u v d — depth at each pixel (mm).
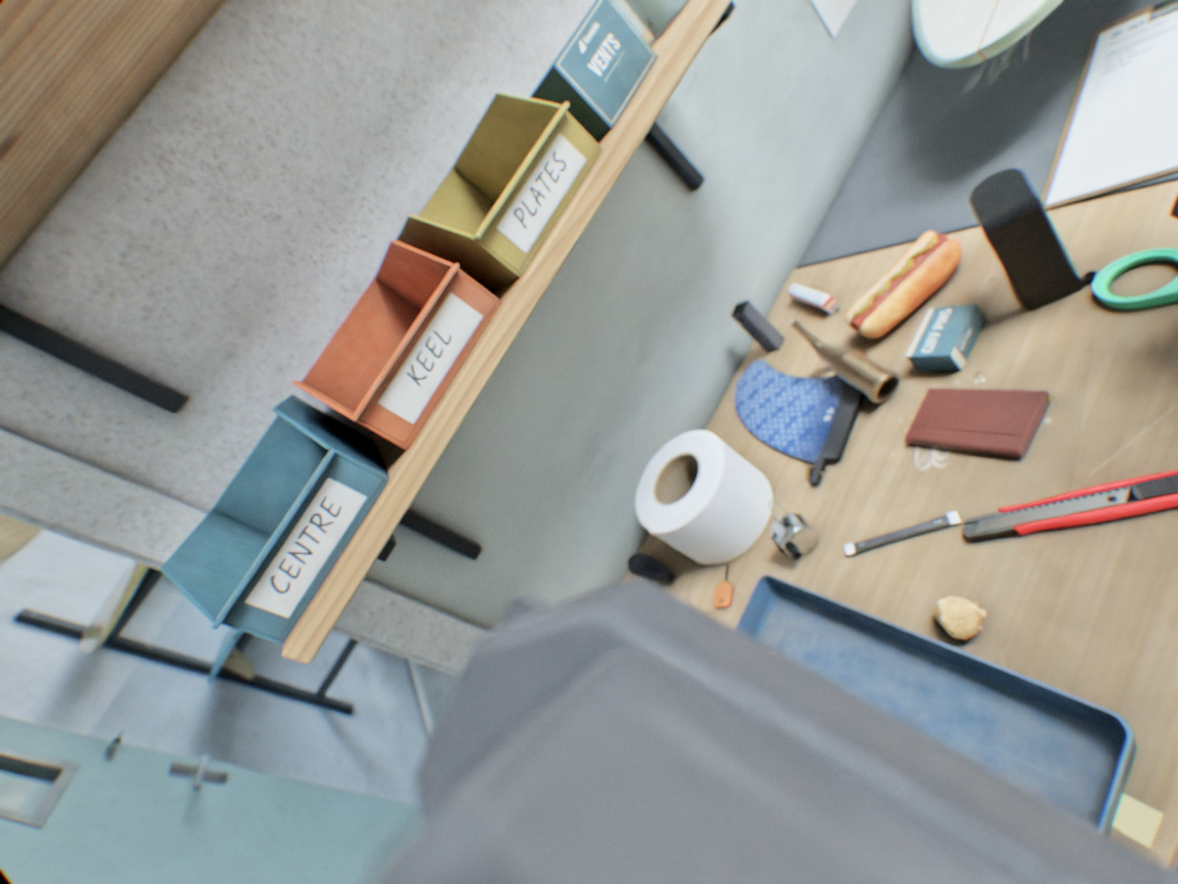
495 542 736
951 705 420
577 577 804
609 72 485
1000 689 402
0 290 484
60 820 1167
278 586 385
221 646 1994
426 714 2762
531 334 726
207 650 2300
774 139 886
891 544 529
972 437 511
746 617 583
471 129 660
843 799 52
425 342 417
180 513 554
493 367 426
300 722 2188
